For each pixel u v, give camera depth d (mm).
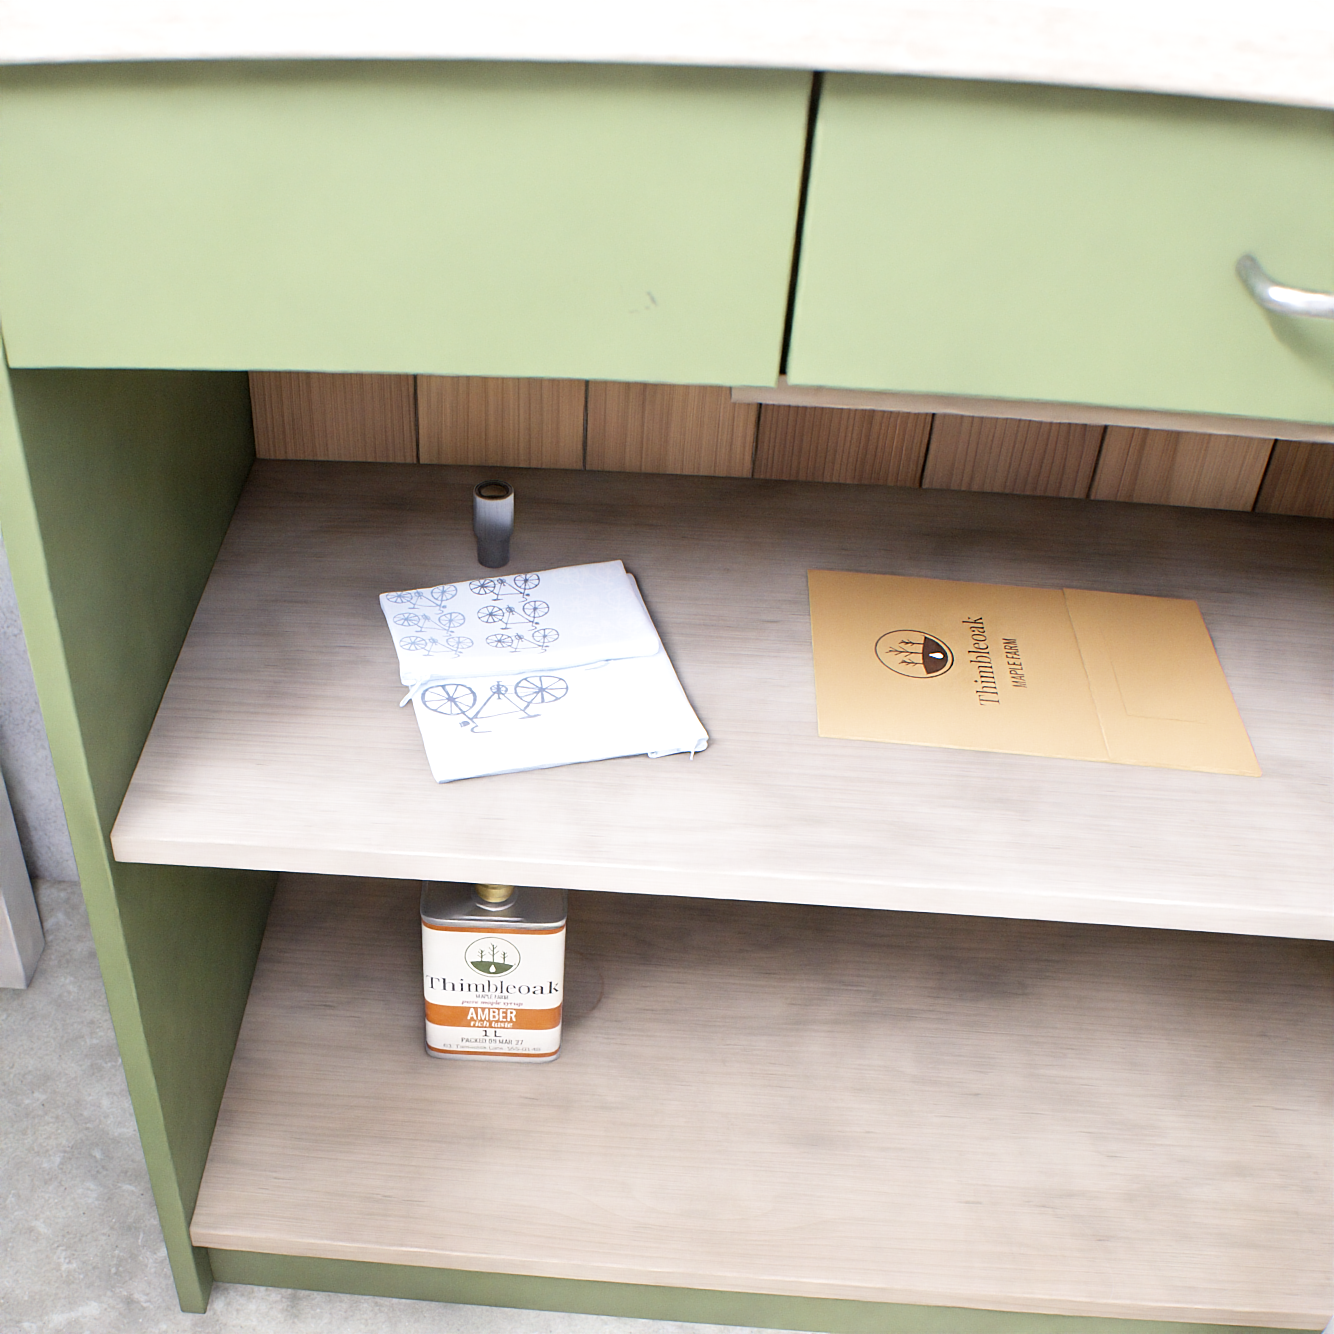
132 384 896
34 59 592
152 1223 1288
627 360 672
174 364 697
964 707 974
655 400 1155
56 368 769
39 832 1544
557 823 905
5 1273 1256
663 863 879
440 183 630
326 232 649
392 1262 1151
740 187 616
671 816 908
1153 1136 1191
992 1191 1160
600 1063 1257
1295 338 624
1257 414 648
